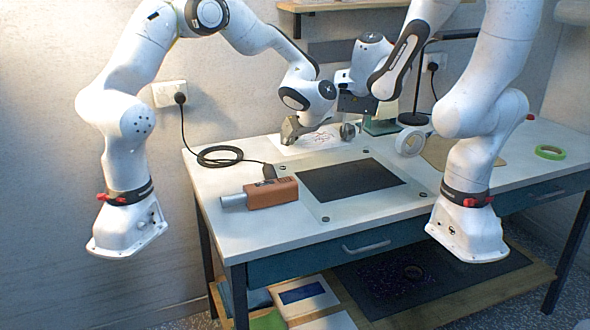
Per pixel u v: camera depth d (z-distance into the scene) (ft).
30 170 4.726
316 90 4.072
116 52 3.179
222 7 3.304
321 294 5.868
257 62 5.204
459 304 5.658
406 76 3.777
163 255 5.912
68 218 5.144
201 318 6.488
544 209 7.953
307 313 5.558
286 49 4.161
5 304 5.314
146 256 5.812
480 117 2.951
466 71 3.007
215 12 3.245
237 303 3.755
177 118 5.125
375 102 4.305
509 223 8.654
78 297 5.681
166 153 5.268
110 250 3.383
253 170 4.693
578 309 6.517
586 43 6.641
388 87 3.632
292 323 5.412
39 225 5.041
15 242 5.017
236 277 3.615
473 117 2.943
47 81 4.401
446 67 6.384
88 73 4.523
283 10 5.042
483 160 3.206
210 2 3.218
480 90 2.897
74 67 4.444
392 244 4.172
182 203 5.666
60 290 5.530
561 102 7.238
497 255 3.276
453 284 5.951
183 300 6.406
